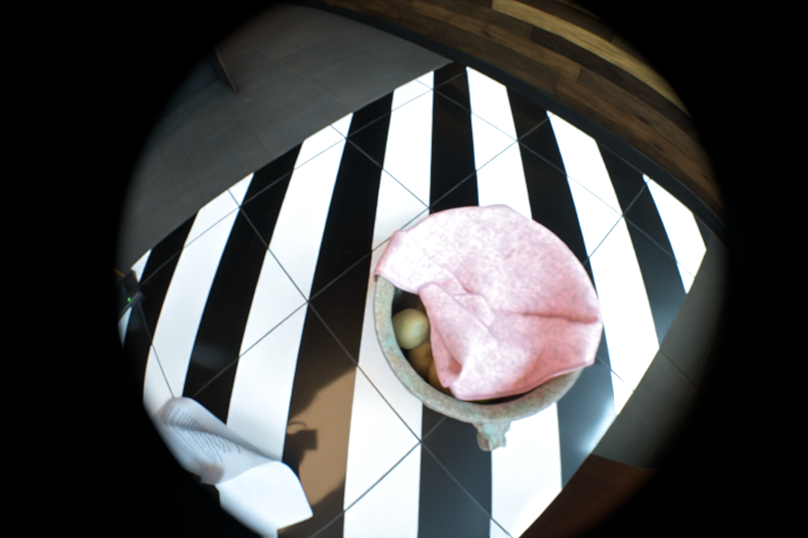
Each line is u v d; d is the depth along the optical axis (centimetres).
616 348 38.4
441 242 31.3
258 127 168.2
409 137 56.9
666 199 50.2
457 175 52.3
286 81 191.0
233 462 27.4
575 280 27.4
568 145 56.0
